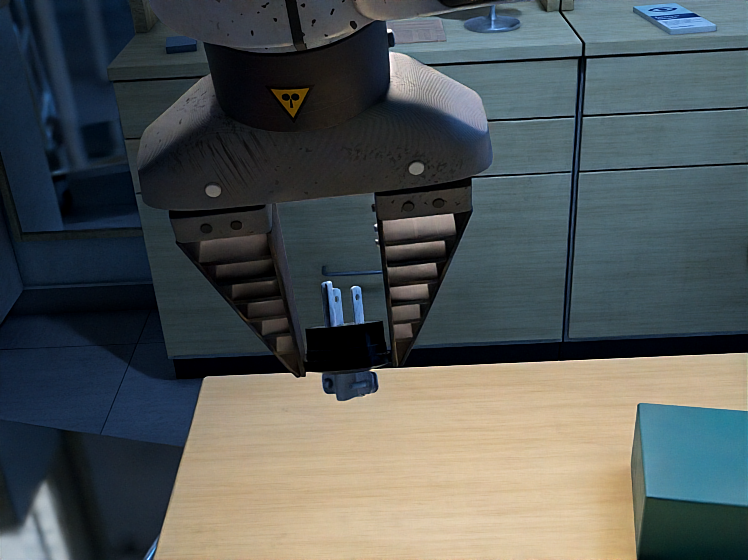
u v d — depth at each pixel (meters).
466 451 0.710
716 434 0.622
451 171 0.324
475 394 0.773
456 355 2.334
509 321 2.213
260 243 0.360
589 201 2.053
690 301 2.186
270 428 0.748
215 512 0.666
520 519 0.644
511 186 2.034
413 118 0.307
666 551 0.593
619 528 0.632
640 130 1.968
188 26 0.262
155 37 2.086
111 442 1.862
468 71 1.902
